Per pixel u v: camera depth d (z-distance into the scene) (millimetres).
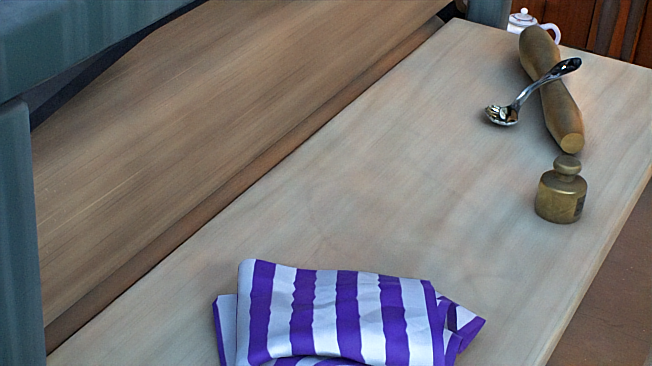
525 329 652
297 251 703
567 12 2836
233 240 708
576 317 2181
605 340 2126
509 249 723
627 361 2077
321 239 717
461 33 1023
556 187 743
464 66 961
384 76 932
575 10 2824
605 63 989
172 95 637
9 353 491
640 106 920
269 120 714
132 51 651
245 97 686
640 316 2200
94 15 472
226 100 671
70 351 605
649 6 2730
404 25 887
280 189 765
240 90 683
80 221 561
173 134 627
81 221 562
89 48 476
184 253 692
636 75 972
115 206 584
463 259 709
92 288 602
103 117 596
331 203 755
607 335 2140
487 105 900
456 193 778
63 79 577
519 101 876
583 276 704
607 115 901
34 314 500
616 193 795
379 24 838
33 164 551
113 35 489
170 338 621
